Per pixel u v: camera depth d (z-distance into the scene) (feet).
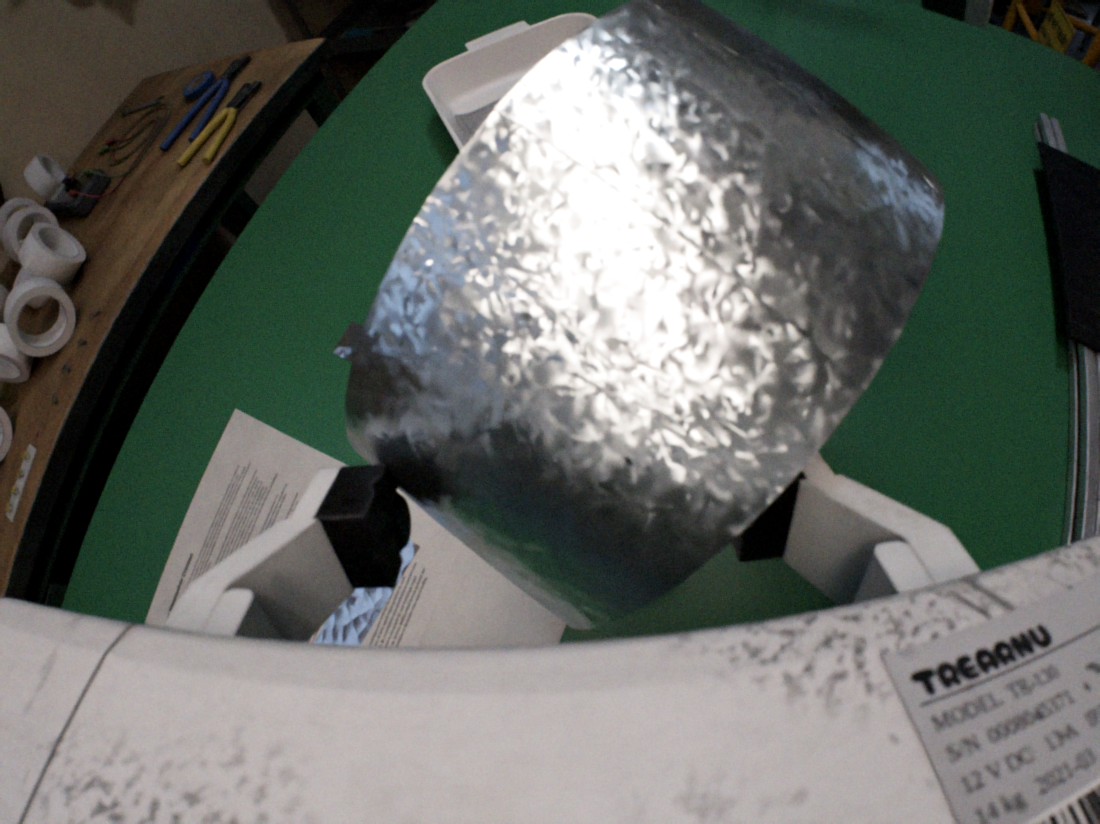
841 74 1.794
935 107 1.654
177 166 2.154
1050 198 1.297
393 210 1.891
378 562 0.278
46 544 1.693
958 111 1.630
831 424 0.187
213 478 1.603
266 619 0.213
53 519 1.723
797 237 0.187
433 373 0.228
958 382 1.264
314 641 1.334
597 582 0.247
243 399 1.699
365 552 0.274
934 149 1.575
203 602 0.203
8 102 2.082
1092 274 1.158
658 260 0.192
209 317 1.900
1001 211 1.430
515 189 0.197
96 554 1.595
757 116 0.196
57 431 1.647
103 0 2.386
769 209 0.188
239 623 0.192
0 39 1.806
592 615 0.270
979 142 1.555
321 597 0.266
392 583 0.287
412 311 0.220
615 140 0.191
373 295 1.747
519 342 0.209
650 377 0.198
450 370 0.224
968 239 1.417
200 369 1.803
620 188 0.191
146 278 1.909
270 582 0.235
